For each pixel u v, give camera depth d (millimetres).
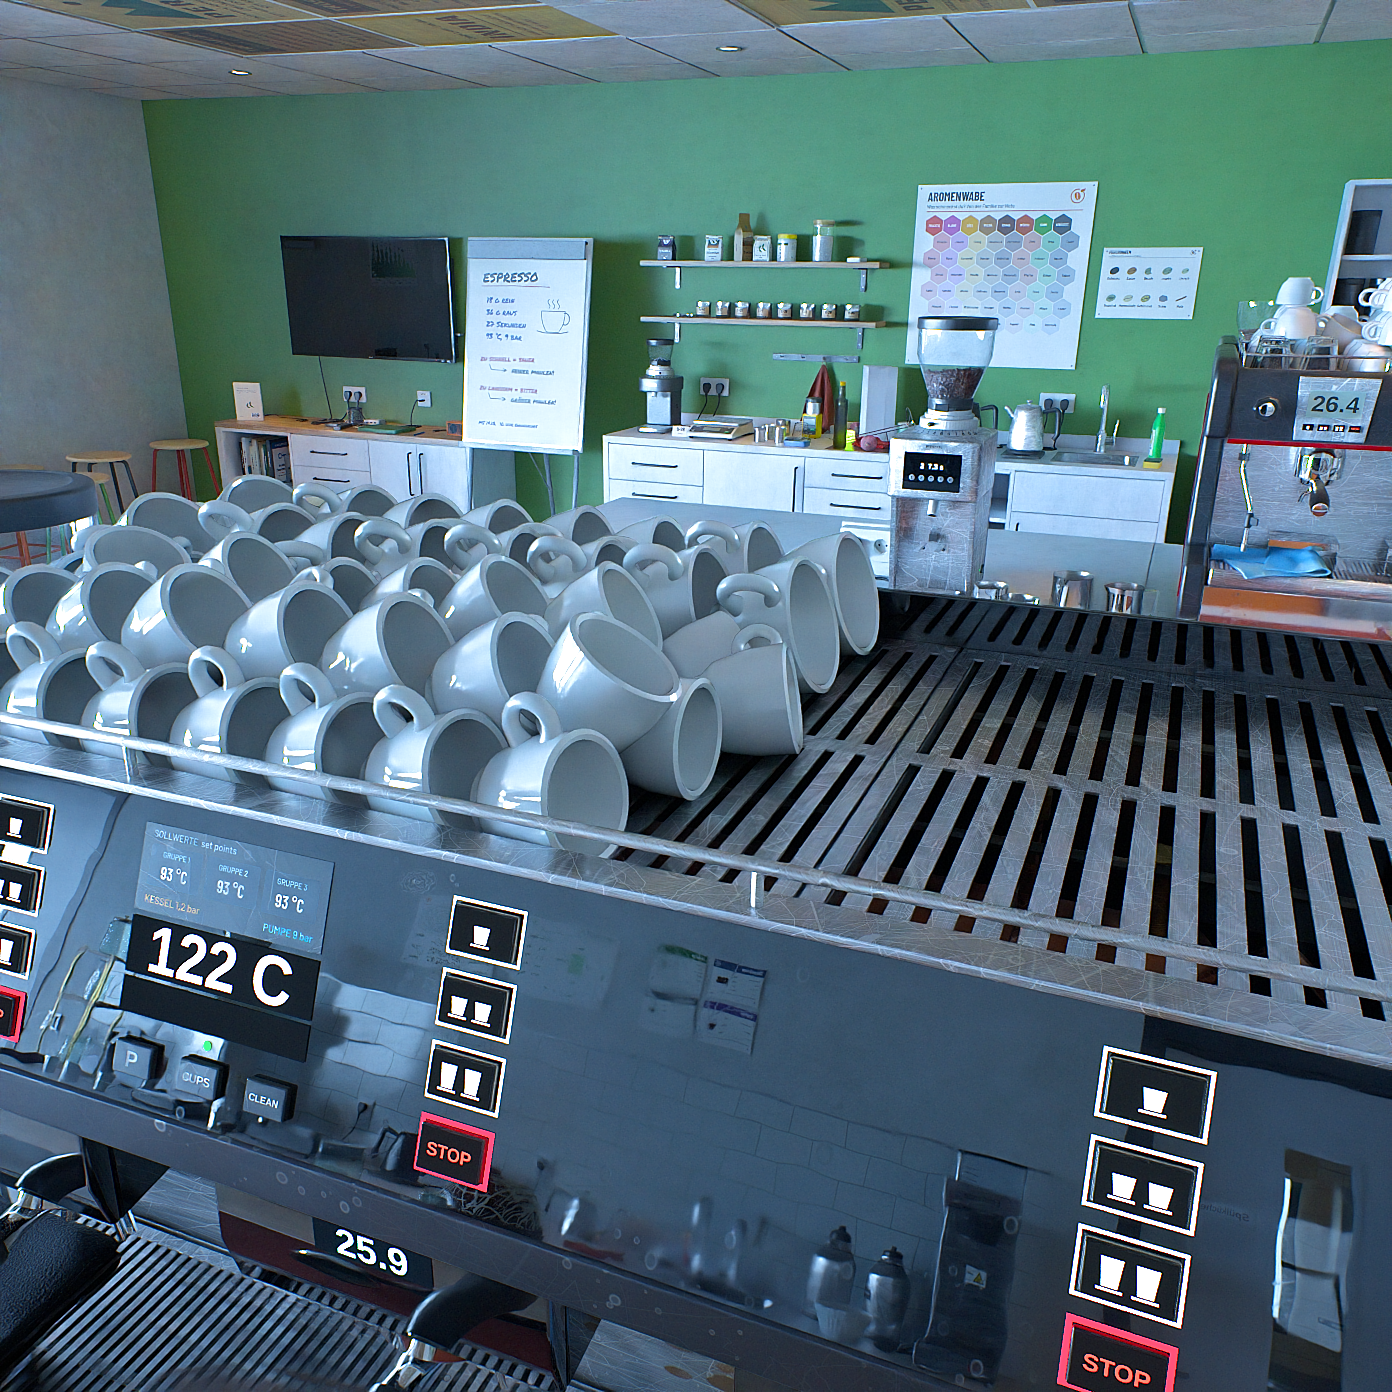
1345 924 756
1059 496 5101
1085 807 875
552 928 478
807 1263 436
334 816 524
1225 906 511
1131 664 818
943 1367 418
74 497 952
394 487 6554
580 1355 534
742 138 5721
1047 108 5203
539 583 700
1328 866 547
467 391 6197
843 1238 432
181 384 7454
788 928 442
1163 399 5381
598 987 470
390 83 6040
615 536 812
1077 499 5077
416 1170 495
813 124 5581
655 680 574
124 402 7085
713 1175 450
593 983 471
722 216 5869
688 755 627
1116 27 4466
